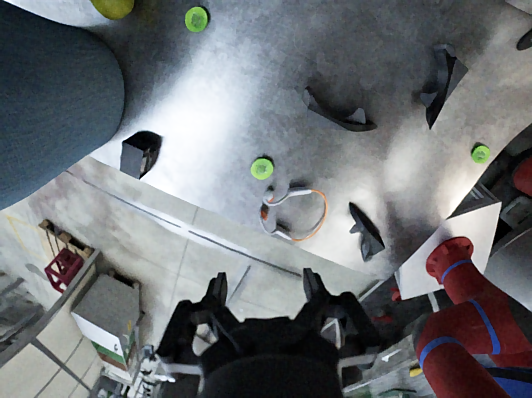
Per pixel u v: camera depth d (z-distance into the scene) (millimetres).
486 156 395
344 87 388
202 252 1964
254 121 443
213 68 395
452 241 704
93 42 342
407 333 1943
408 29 310
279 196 525
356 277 1914
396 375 1129
